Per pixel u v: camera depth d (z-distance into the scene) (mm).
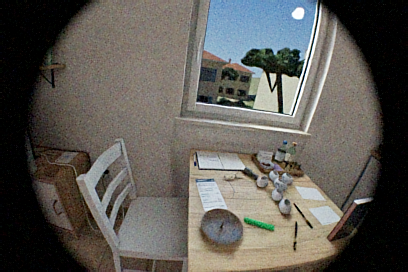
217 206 675
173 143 1146
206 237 532
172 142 1143
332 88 1061
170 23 847
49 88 916
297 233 582
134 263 995
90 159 1150
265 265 456
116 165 1186
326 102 1102
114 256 711
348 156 1328
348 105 1123
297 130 1227
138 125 1074
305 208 723
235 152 1214
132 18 817
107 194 682
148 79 961
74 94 953
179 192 1331
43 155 964
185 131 1116
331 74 1019
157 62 927
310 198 797
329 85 1051
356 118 1175
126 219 847
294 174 986
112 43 860
